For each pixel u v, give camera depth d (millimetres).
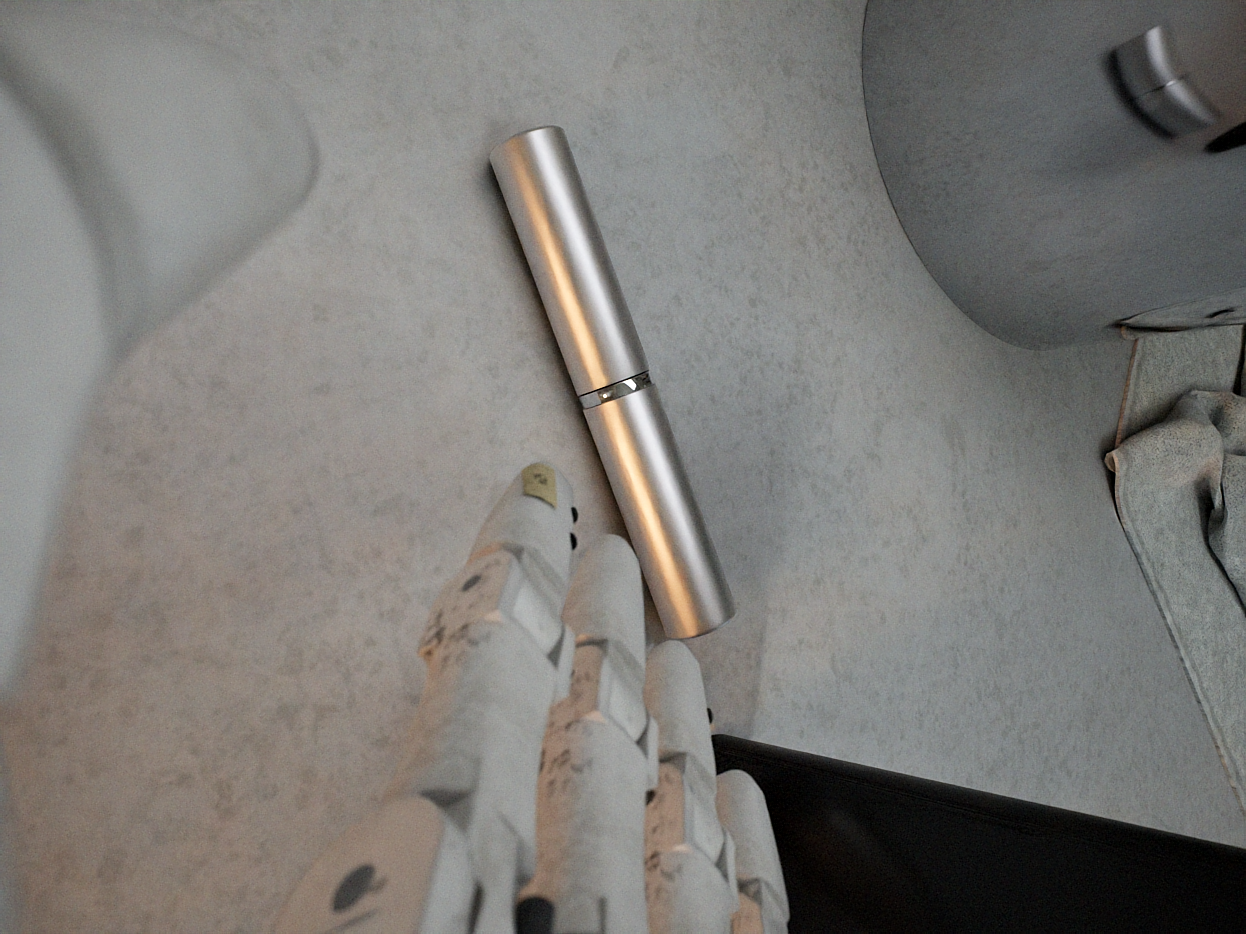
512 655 93
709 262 316
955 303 392
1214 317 344
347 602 232
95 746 198
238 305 226
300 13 243
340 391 238
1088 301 354
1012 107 318
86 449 204
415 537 245
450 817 72
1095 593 430
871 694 337
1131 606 447
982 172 338
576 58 293
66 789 194
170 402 214
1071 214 323
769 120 341
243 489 221
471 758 78
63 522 200
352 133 247
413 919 58
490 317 265
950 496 376
